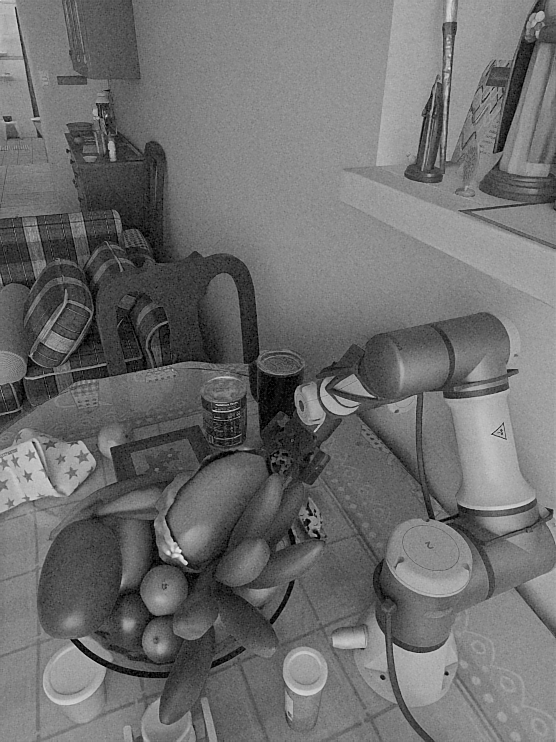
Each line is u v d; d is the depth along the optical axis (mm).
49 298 1762
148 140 2949
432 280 833
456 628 693
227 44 1487
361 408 767
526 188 704
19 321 1942
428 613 537
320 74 1036
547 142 675
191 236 2396
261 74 1305
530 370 681
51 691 546
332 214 1101
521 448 723
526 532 572
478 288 741
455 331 566
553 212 665
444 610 536
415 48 839
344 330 1152
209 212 2021
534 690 626
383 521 848
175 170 2443
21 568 764
